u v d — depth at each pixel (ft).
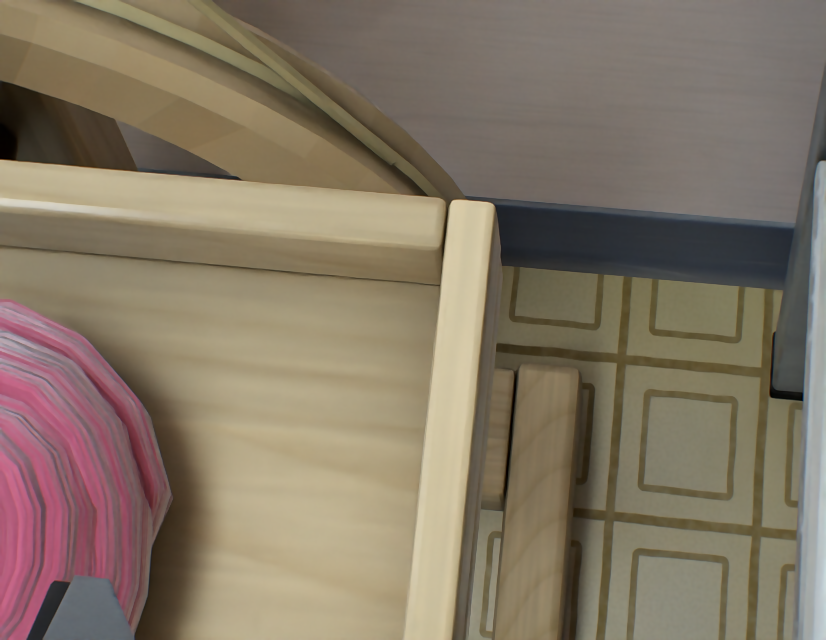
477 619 3.618
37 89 2.023
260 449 1.401
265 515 1.386
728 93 3.191
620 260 3.762
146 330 1.435
